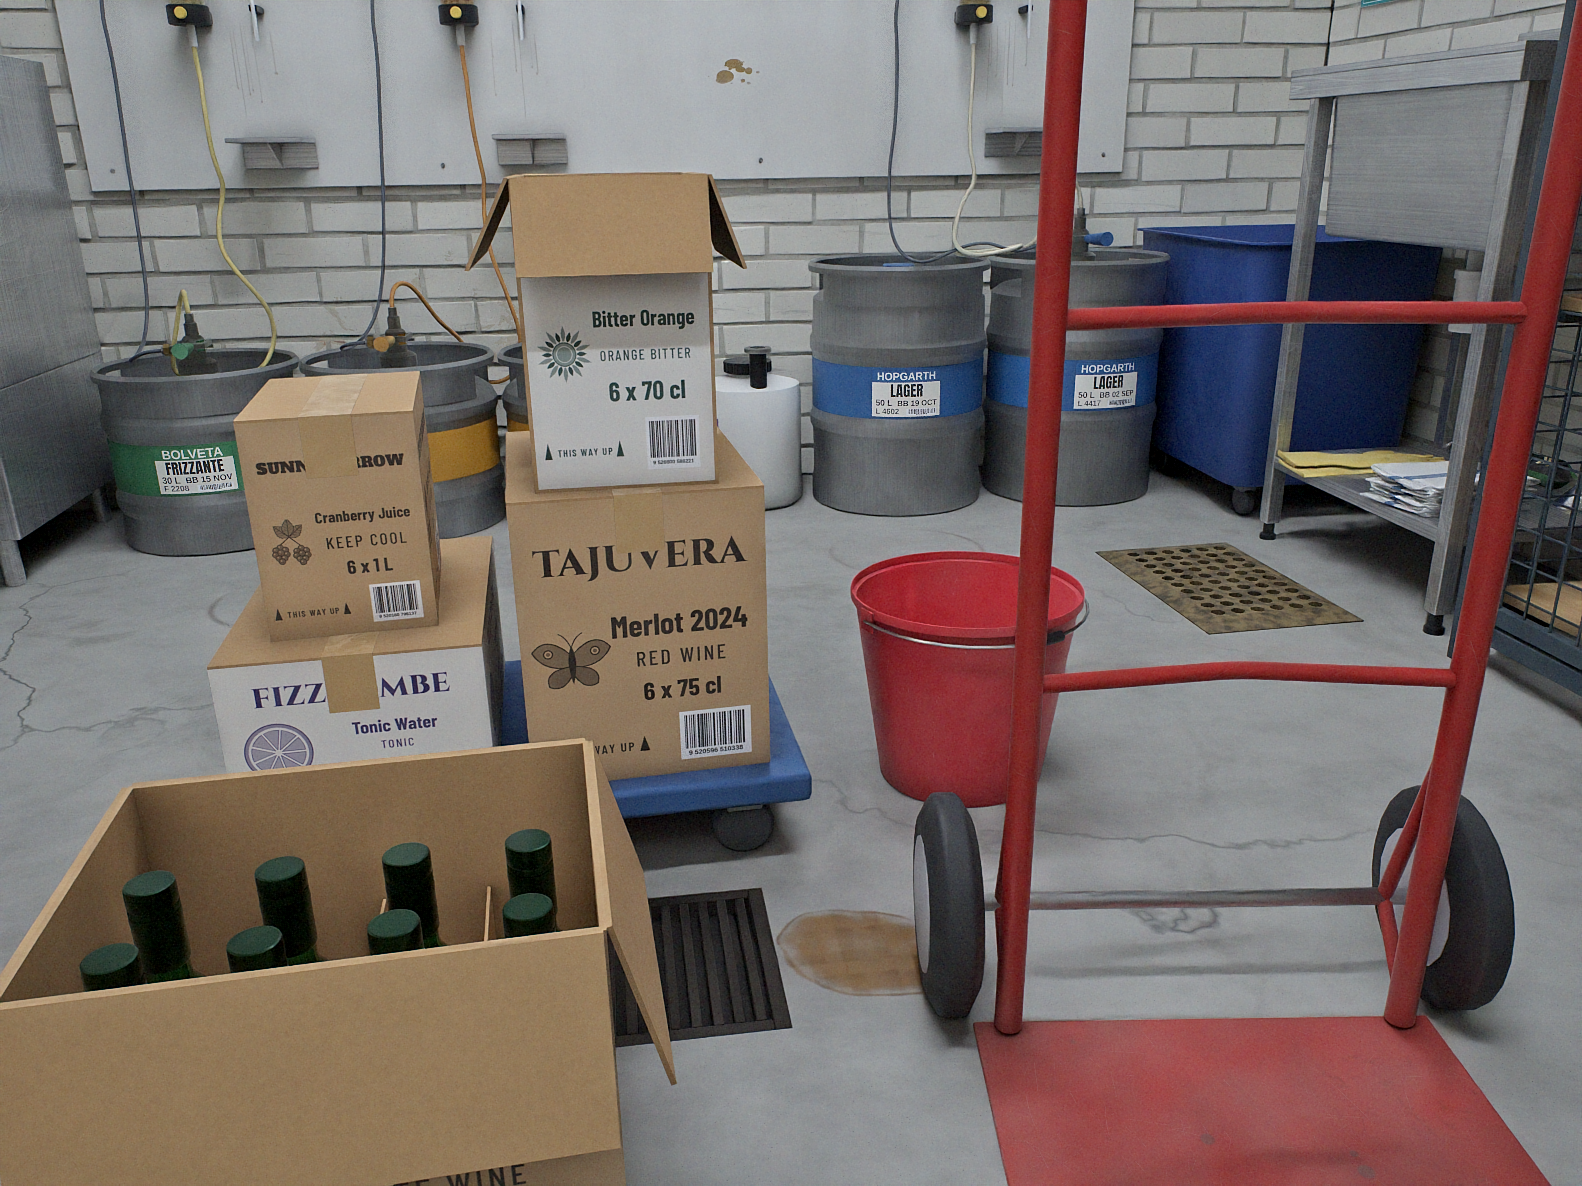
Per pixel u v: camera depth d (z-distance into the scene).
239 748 1.200
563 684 1.259
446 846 0.966
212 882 0.938
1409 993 1.065
